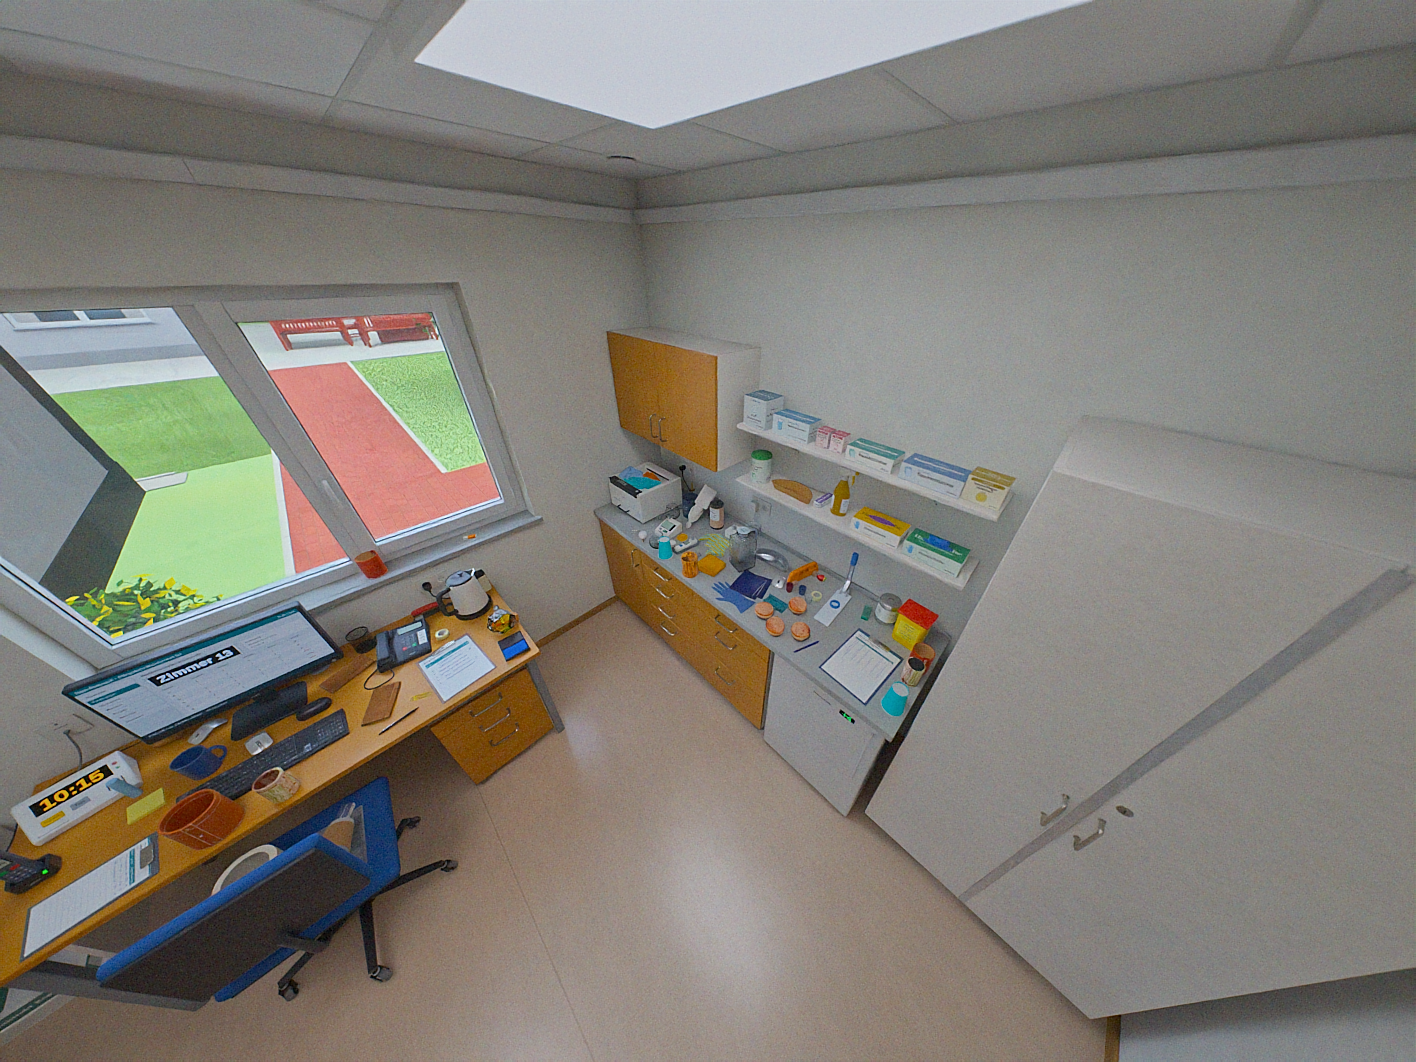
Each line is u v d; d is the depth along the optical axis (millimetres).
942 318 1291
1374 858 711
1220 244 867
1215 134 819
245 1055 1328
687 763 2128
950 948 1572
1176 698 824
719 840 1849
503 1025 1392
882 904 1676
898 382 1472
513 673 1877
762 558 2154
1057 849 1183
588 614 2948
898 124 1095
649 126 1025
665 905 1659
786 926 1614
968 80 825
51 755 1352
